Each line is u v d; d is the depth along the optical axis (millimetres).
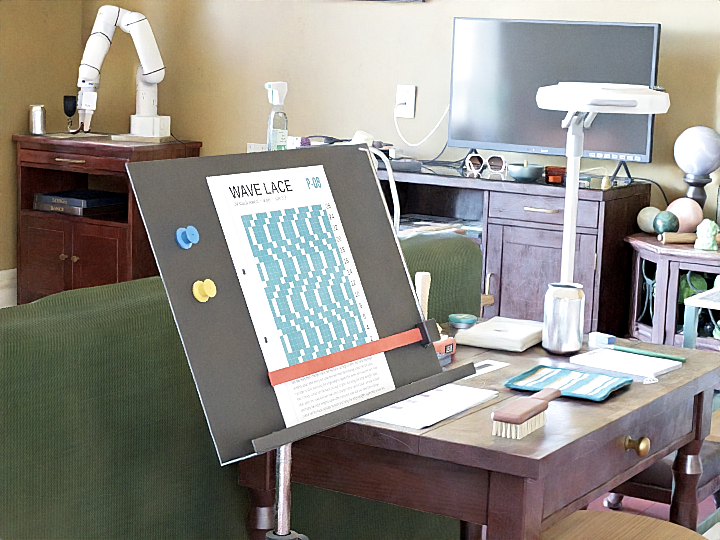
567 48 4875
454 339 2482
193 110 5945
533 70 4947
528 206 4743
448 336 2627
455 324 2705
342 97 5572
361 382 1804
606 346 2592
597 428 2049
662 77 4913
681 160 4734
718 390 4727
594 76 4837
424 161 5255
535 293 4775
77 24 6180
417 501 2045
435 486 2027
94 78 5681
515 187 4741
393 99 5458
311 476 2135
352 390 1784
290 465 1812
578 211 4658
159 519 2245
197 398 2294
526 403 2037
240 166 1741
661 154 4945
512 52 4980
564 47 4880
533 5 5124
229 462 1554
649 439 2337
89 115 5692
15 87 5924
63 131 6183
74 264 5801
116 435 2144
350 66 5538
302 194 1823
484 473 1985
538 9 5116
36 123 5887
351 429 2038
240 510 2422
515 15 5164
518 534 1955
